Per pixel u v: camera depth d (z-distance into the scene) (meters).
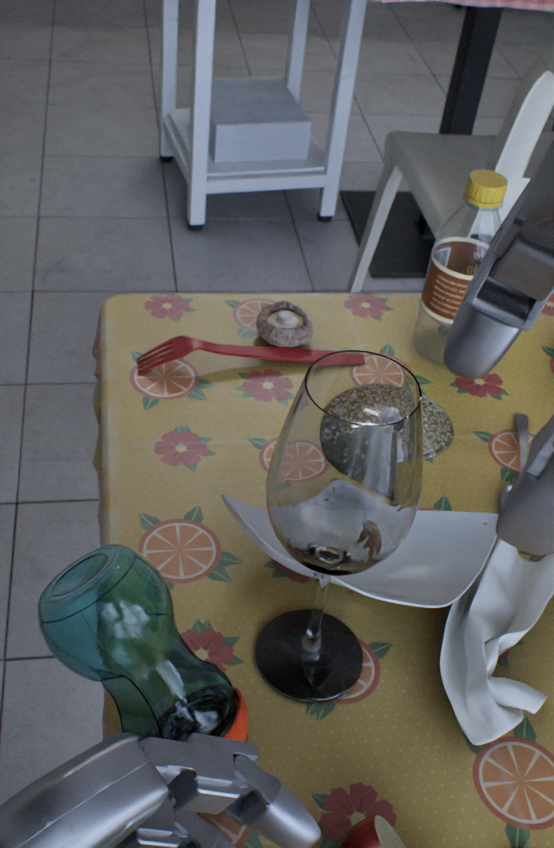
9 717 1.369
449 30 3.622
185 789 0.430
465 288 0.785
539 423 0.799
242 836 0.518
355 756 0.560
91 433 1.816
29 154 2.593
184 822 0.471
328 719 0.576
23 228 2.320
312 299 0.901
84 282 2.178
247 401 0.784
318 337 0.858
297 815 0.443
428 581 0.631
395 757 0.562
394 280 2.310
